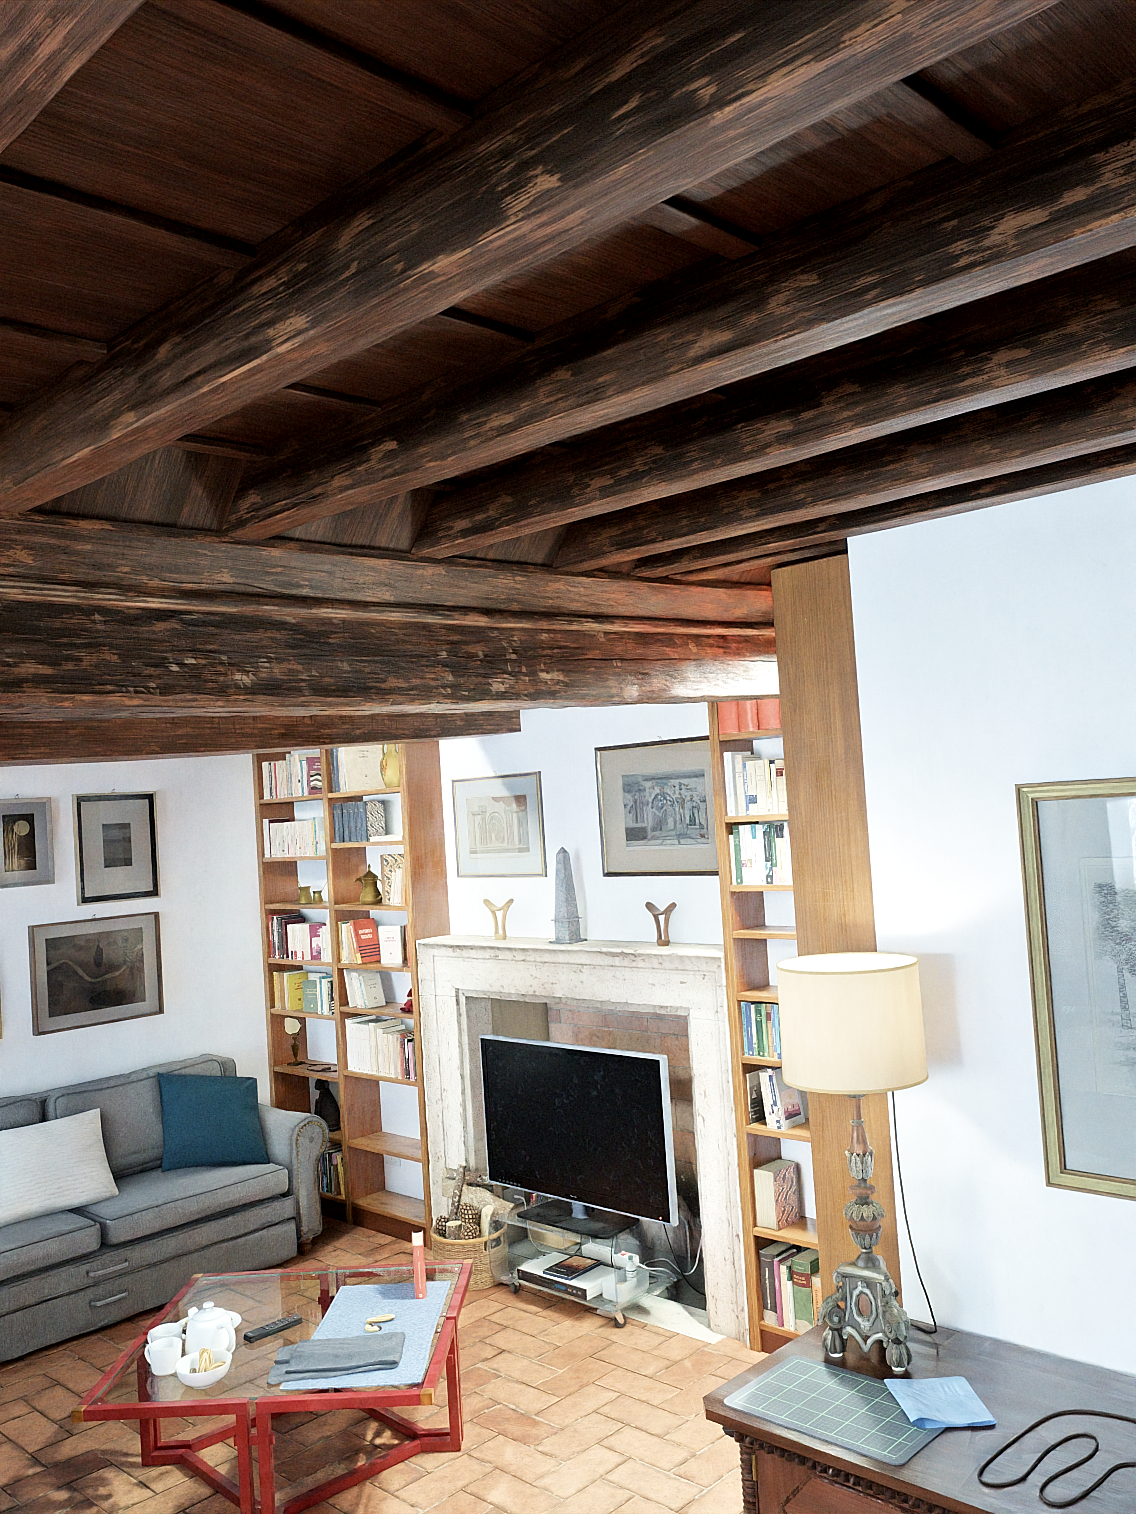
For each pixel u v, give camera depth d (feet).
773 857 13.474
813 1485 6.936
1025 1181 7.814
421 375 5.721
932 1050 8.240
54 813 18.068
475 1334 14.569
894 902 8.416
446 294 3.810
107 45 3.128
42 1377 14.151
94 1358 14.579
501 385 5.446
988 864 7.949
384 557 7.854
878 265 4.182
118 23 2.426
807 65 2.733
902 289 4.120
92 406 5.150
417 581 8.145
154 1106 17.476
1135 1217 7.352
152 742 13.069
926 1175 8.284
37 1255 14.732
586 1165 15.113
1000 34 3.353
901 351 5.598
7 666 6.256
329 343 4.151
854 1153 7.819
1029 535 7.729
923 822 8.258
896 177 4.118
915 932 8.311
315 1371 11.030
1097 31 3.372
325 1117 19.554
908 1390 7.238
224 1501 11.292
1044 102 3.721
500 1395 13.005
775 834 13.445
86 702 6.590
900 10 2.572
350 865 19.269
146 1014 18.722
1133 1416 6.865
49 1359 14.632
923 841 8.260
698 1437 11.889
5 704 6.388
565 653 9.290
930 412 5.582
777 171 4.018
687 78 2.959
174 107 3.421
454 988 17.244
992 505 7.837
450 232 3.574
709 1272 14.229
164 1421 12.904
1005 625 7.846
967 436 6.783
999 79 3.576
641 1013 17.097
